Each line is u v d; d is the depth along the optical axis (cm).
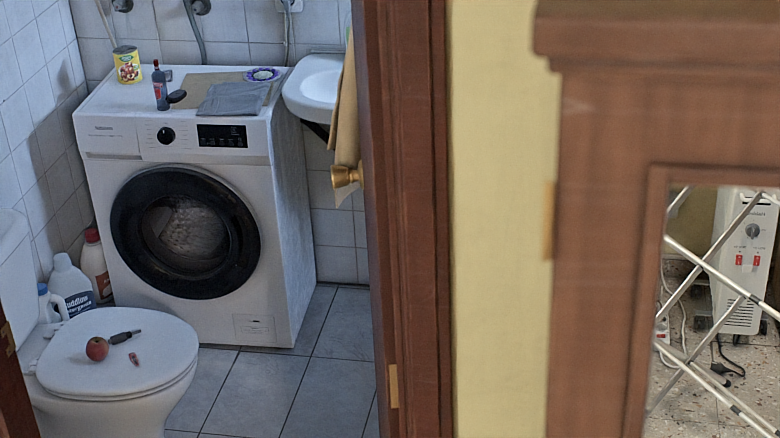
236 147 311.0
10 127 313.4
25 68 319.8
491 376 160.1
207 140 311.5
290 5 327.9
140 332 290.8
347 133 233.0
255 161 313.0
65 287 332.4
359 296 376.4
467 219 146.2
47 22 330.9
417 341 157.4
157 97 311.0
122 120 313.1
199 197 318.1
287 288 338.4
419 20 130.6
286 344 349.3
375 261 183.1
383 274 166.2
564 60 67.3
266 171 314.8
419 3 129.4
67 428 287.9
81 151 320.3
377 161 155.6
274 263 332.4
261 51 339.8
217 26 338.1
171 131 310.6
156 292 346.2
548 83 133.3
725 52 64.0
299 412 325.9
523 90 134.5
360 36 166.7
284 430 319.4
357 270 378.8
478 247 148.3
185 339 289.1
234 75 331.9
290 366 345.1
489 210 144.8
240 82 323.7
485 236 147.1
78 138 318.3
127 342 288.8
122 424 283.3
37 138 329.2
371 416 322.8
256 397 332.9
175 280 336.6
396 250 151.1
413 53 133.0
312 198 366.0
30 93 323.6
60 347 288.6
